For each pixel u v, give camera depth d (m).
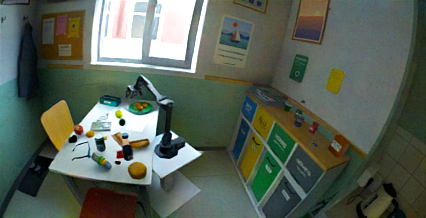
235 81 1.816
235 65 1.746
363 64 0.807
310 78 1.360
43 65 1.039
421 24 0.194
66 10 0.922
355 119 0.875
